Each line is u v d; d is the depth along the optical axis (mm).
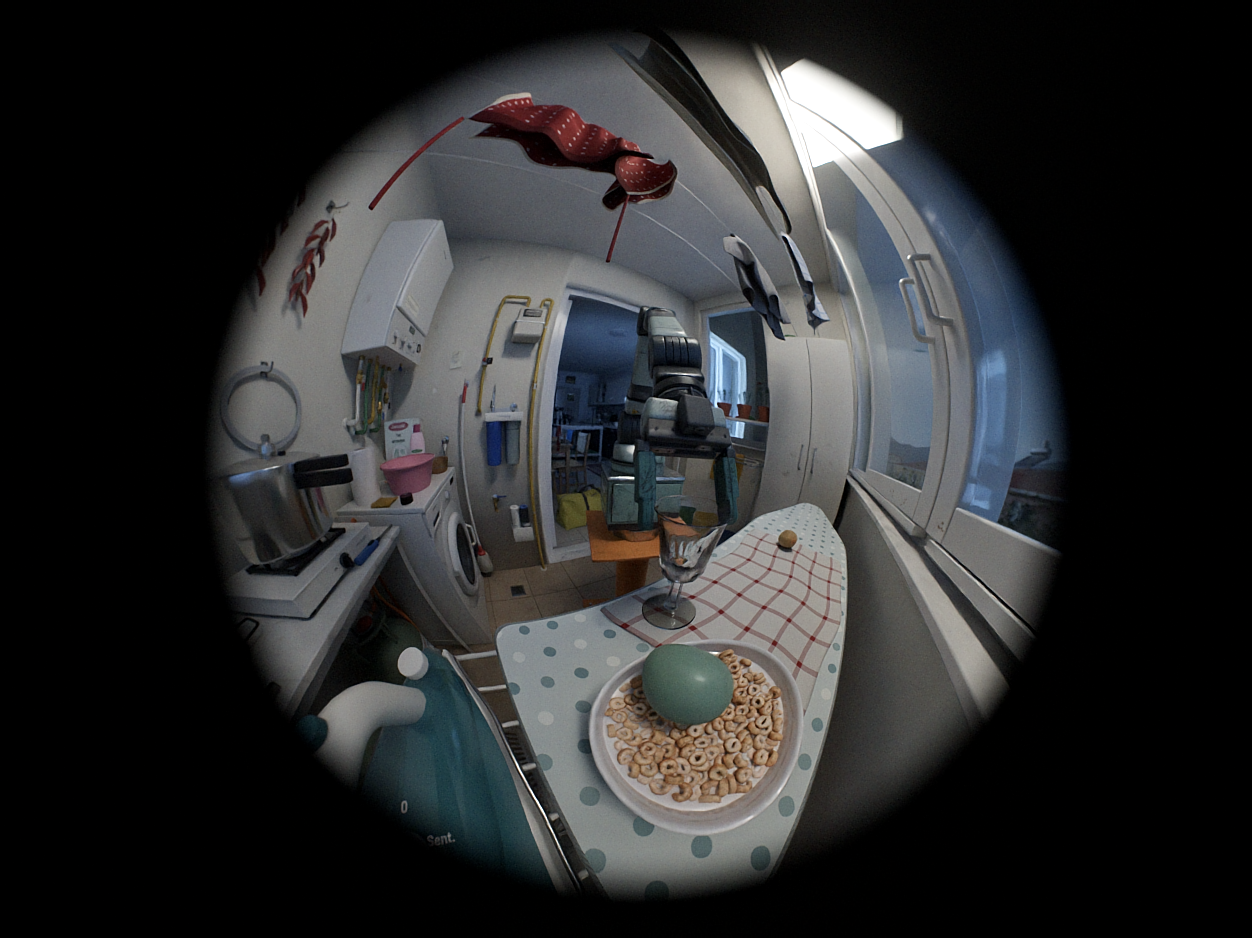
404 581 259
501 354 919
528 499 1255
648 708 62
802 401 843
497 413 921
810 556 306
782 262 604
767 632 157
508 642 126
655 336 253
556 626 179
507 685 70
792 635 133
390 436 411
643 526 187
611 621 207
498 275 646
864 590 142
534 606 943
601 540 703
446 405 766
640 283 1318
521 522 1241
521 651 121
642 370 566
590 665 130
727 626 189
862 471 516
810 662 77
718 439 215
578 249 864
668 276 1298
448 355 672
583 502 2091
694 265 1047
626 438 675
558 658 130
